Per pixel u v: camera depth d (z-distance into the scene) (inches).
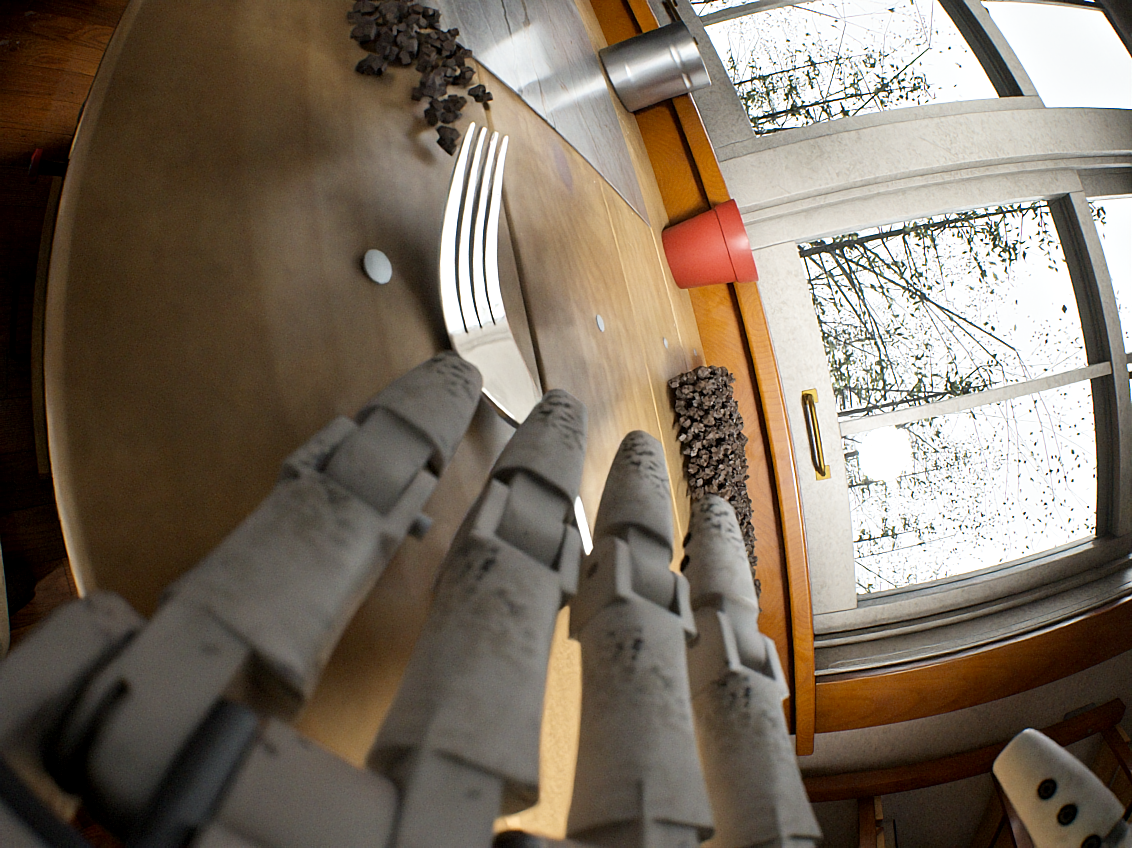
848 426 20.83
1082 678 11.87
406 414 2.22
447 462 2.38
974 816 14.27
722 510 3.64
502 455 2.78
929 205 17.30
